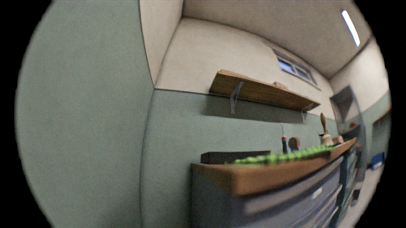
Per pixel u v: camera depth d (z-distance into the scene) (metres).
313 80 1.601
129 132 0.447
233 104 0.875
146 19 0.374
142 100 0.586
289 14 0.976
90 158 0.185
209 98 0.858
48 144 0.060
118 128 0.348
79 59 0.124
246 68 1.080
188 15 1.288
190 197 0.586
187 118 0.770
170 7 0.653
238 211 0.149
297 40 1.359
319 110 1.200
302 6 0.736
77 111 0.147
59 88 0.088
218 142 0.749
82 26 0.091
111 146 0.297
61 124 0.100
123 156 0.383
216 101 0.860
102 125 0.249
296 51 1.587
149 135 0.679
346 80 1.288
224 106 0.858
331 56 1.285
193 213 0.468
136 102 0.503
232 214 0.146
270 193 0.151
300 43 1.390
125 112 0.398
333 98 1.492
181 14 1.251
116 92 0.312
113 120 0.311
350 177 0.243
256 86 0.769
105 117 0.263
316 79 1.587
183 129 0.737
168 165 0.637
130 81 0.405
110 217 0.192
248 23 1.336
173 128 0.727
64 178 0.081
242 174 0.143
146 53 0.510
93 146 0.204
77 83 0.136
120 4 0.168
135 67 0.424
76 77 0.129
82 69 0.142
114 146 0.317
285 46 1.567
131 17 0.258
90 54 0.153
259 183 0.141
